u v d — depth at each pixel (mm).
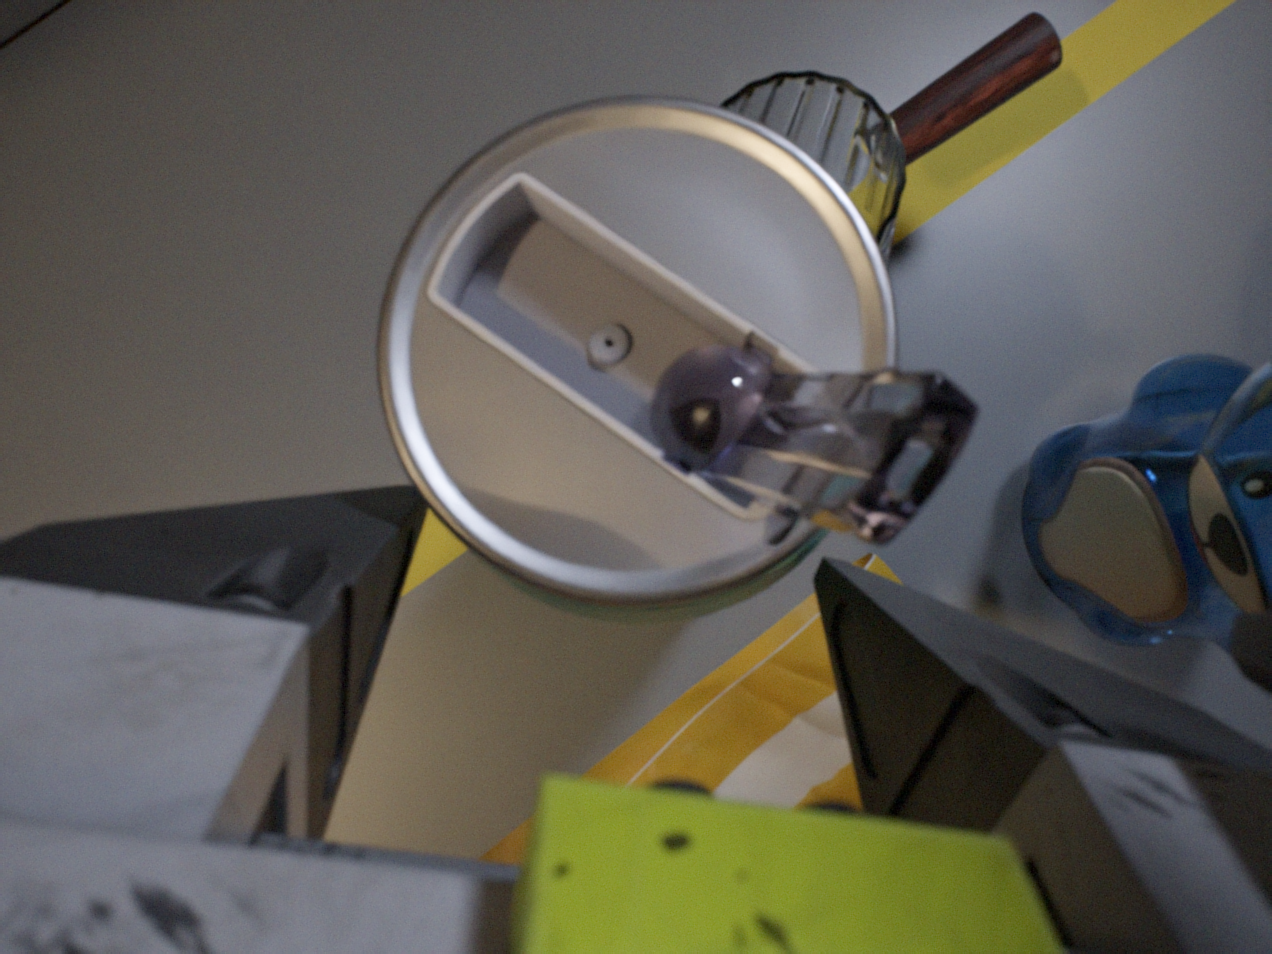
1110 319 276
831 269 101
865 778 108
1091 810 68
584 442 100
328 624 74
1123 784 70
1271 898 63
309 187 298
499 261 113
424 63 300
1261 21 283
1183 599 204
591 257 112
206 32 307
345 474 286
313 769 78
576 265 112
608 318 111
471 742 274
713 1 296
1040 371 275
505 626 278
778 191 102
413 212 295
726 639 273
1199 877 63
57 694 56
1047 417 274
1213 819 69
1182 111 281
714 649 273
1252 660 71
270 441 289
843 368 99
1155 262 277
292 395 290
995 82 224
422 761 275
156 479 290
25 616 61
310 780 78
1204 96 281
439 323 103
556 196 103
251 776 57
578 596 97
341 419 288
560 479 100
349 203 296
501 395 102
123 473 291
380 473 286
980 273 280
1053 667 100
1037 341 276
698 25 295
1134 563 211
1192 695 262
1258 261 275
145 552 79
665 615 115
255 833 65
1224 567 170
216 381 293
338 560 87
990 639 107
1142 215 279
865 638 116
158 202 301
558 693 274
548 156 104
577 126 104
